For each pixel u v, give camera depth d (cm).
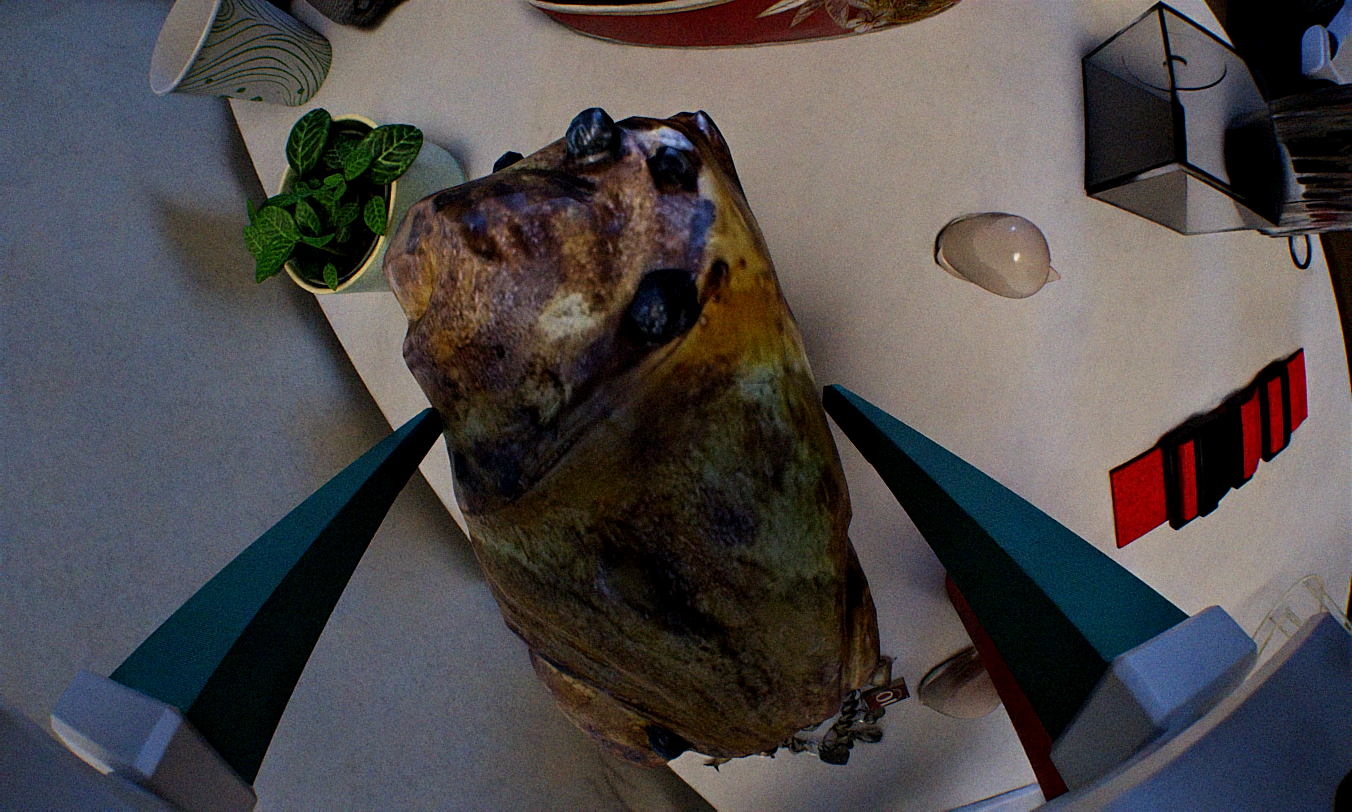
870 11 17.4
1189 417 19.6
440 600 26.6
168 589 13.5
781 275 23.0
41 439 10.2
